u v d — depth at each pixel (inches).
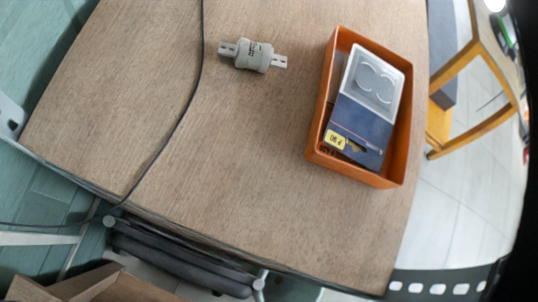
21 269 19.55
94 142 12.55
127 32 13.79
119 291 39.47
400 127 11.43
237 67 12.74
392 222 10.93
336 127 11.47
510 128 45.04
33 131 12.80
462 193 43.37
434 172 45.37
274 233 11.26
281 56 12.43
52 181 19.71
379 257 10.59
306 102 12.55
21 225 10.77
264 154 12.08
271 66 12.49
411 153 11.65
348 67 11.74
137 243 21.66
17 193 15.93
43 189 18.87
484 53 21.33
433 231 42.35
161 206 11.78
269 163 11.98
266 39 13.40
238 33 13.53
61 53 14.91
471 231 40.65
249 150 12.16
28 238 18.08
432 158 44.57
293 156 11.99
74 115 12.89
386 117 11.24
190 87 12.95
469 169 44.46
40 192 18.62
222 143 12.29
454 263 39.53
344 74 12.18
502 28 18.09
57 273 27.73
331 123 11.51
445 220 42.53
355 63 11.70
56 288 20.61
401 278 9.48
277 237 11.21
